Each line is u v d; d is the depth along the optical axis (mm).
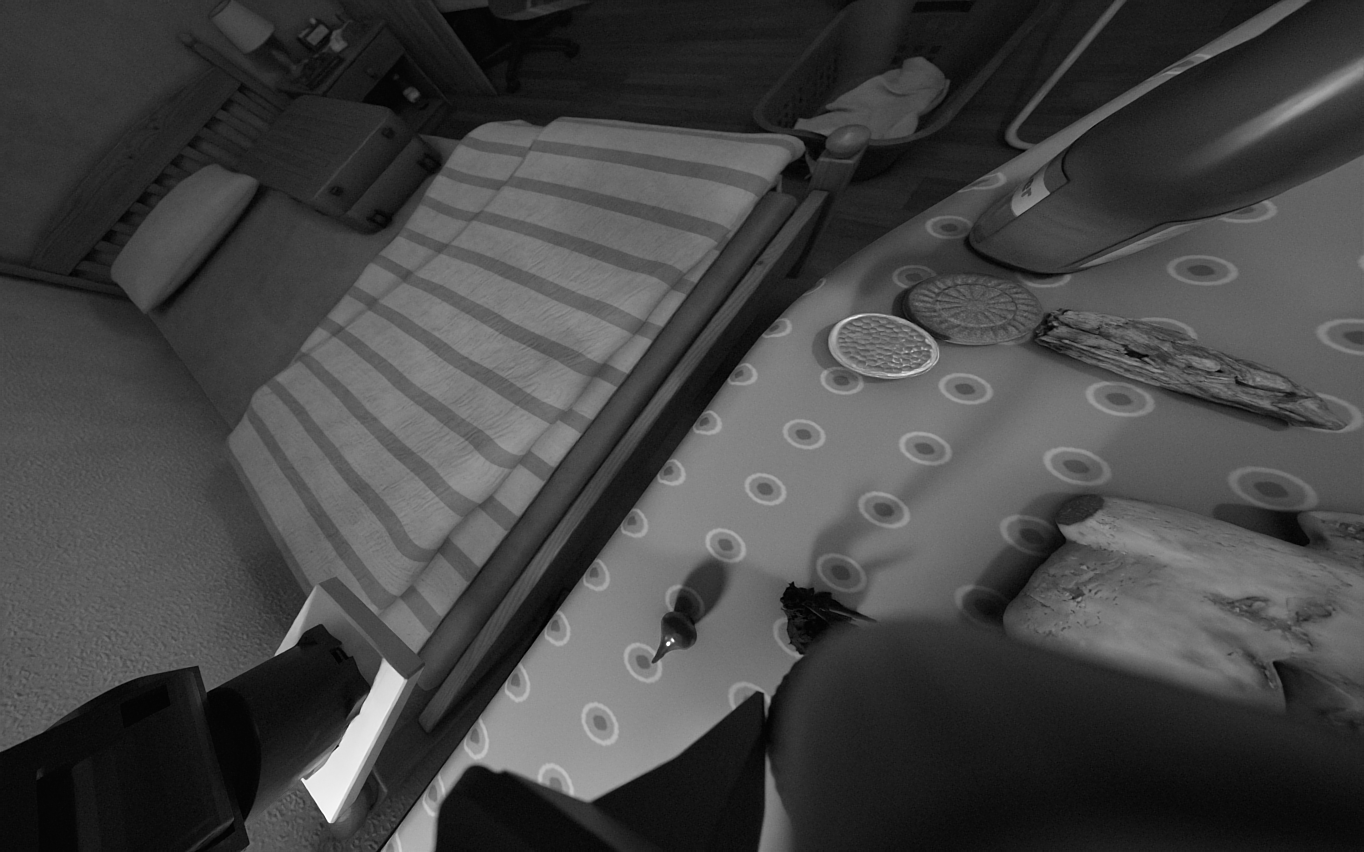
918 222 220
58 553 621
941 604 161
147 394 1120
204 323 1316
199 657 571
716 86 1373
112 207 1513
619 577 209
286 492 751
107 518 712
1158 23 923
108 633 551
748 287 594
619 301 619
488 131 991
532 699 204
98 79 1361
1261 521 139
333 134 1021
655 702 184
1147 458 155
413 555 600
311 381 847
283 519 728
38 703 458
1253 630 113
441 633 633
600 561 218
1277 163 110
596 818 60
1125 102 204
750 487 202
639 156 724
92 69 1341
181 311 1418
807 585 179
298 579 665
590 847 51
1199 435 152
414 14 1558
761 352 226
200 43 1450
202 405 1189
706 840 63
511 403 633
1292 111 103
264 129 1770
